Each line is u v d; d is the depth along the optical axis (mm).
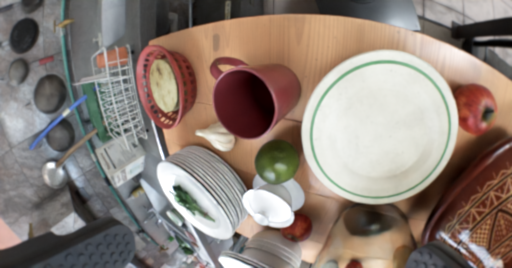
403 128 143
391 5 416
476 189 79
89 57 551
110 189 811
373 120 160
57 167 458
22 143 277
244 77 221
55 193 456
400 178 159
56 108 426
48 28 273
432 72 95
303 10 849
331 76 154
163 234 1312
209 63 285
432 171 126
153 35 390
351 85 150
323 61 196
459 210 98
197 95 334
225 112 206
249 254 320
